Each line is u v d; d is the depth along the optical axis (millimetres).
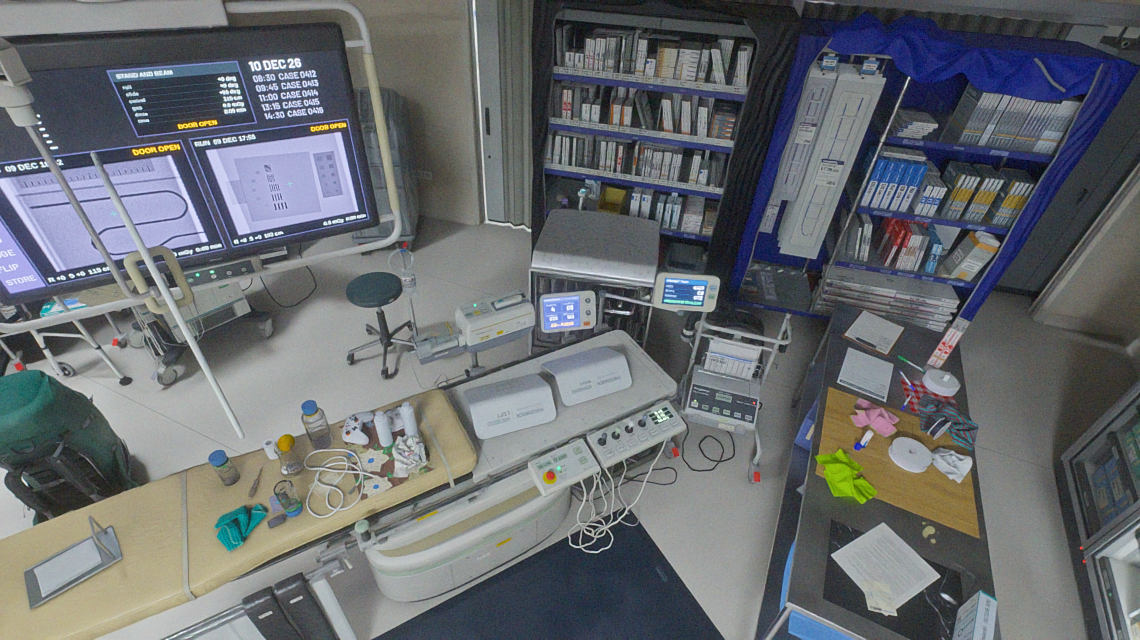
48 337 3700
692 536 2735
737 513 2850
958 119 3150
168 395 3331
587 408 2361
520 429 2246
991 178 3175
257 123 1938
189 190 1943
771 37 2971
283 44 1848
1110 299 4094
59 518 1777
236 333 3817
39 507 2384
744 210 3619
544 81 3440
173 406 3263
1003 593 2571
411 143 4880
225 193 2010
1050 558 2724
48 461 2317
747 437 3264
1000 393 3667
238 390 3389
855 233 3607
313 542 1825
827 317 3973
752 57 3639
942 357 2515
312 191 2172
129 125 1751
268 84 1889
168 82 1741
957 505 1957
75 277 1909
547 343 3407
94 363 3522
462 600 2428
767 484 3003
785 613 1711
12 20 1484
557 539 2690
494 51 4249
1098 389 3741
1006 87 2832
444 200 5162
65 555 1662
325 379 3497
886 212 3407
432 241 4944
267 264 4528
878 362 2568
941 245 3487
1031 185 3138
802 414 2868
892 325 2802
